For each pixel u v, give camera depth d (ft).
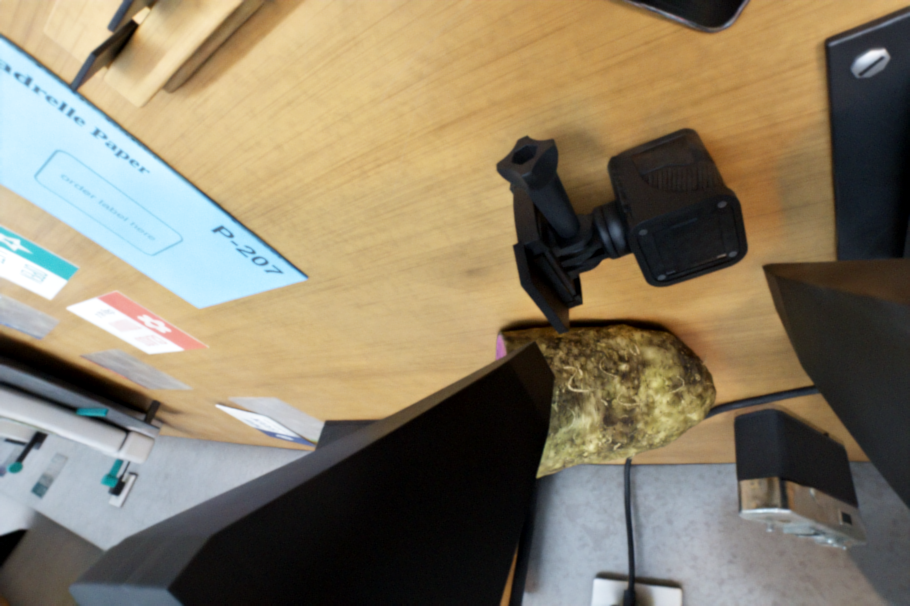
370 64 0.506
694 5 0.374
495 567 0.238
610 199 0.604
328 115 0.579
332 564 0.170
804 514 0.880
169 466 3.483
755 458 0.962
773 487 0.900
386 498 0.198
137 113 0.633
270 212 0.776
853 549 1.111
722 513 1.332
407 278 0.863
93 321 1.517
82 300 1.369
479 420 0.260
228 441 3.116
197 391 2.031
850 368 0.168
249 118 0.606
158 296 1.194
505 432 0.275
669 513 1.421
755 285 0.679
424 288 0.880
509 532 0.254
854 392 0.174
